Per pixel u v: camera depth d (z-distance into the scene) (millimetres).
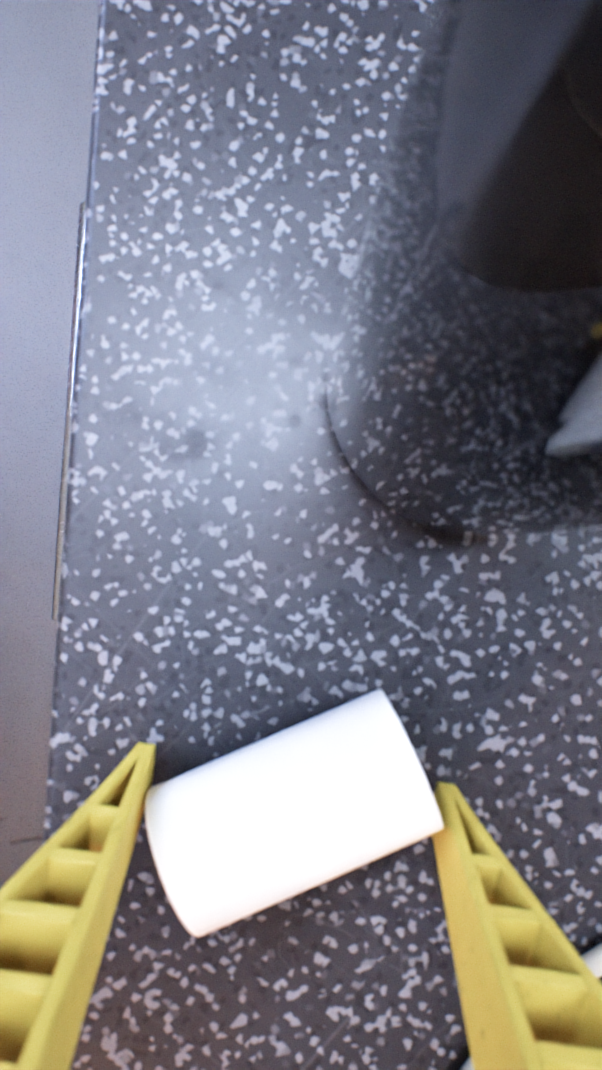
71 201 1123
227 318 192
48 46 1130
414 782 156
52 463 1110
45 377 1114
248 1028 186
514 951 140
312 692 189
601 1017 121
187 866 155
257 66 194
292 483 190
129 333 191
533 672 190
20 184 1123
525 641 190
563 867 188
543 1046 112
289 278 192
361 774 157
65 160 1125
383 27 195
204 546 190
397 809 156
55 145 1126
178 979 186
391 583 190
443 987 187
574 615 190
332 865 158
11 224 1121
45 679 1099
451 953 187
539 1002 125
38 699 1098
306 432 191
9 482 1108
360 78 194
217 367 191
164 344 191
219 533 190
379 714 164
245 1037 186
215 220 192
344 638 189
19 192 1123
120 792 165
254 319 192
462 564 190
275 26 194
